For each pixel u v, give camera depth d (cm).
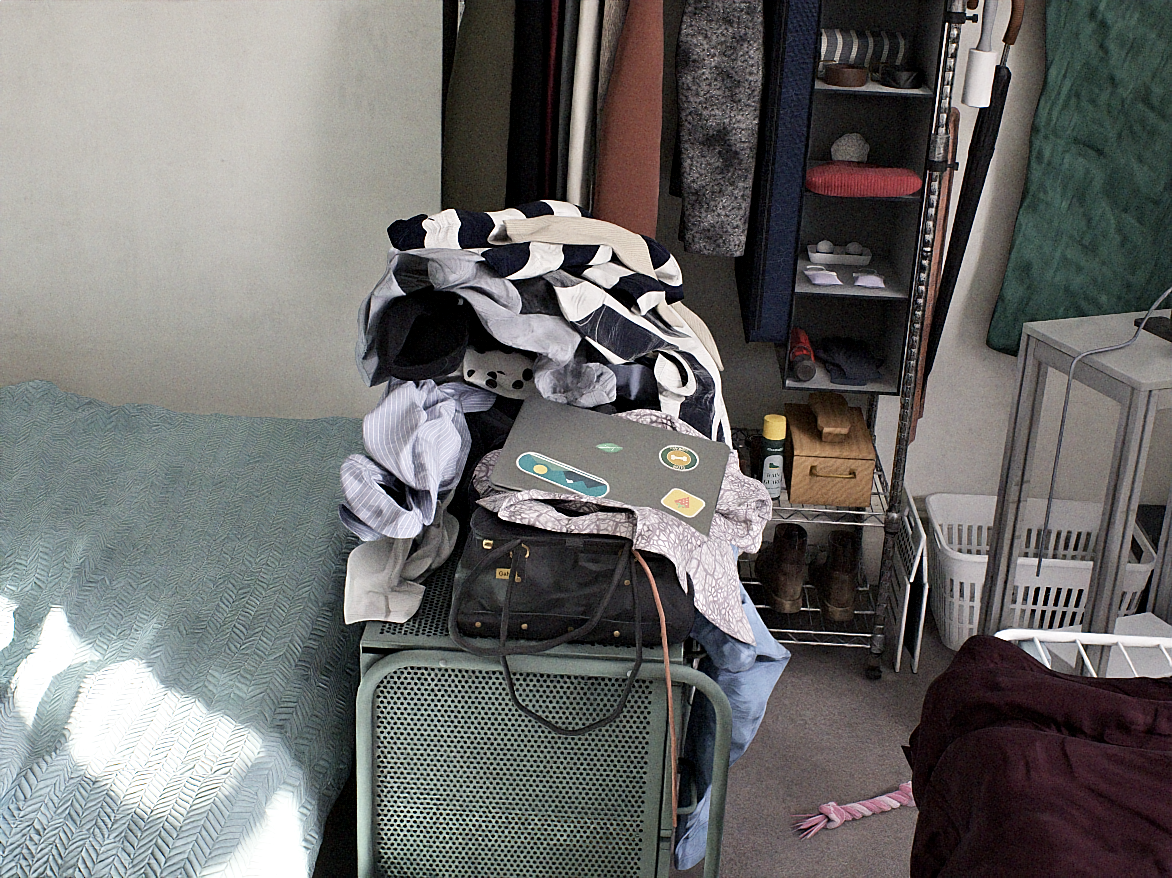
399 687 213.4
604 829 218.4
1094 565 280.9
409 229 236.5
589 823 218.1
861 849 289.0
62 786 201.4
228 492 288.8
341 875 275.7
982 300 360.9
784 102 291.0
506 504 208.7
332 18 306.0
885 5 324.2
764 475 331.1
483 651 203.2
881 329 347.8
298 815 215.8
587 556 207.5
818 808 300.0
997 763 171.0
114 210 321.5
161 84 311.8
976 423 371.8
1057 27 329.4
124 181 319.2
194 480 290.3
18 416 311.2
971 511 375.0
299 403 335.4
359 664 258.6
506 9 281.5
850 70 303.4
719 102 291.2
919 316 314.5
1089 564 344.0
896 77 304.9
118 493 284.1
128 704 220.0
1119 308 351.4
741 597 224.3
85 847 192.7
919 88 306.8
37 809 197.2
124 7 306.7
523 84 286.9
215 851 194.4
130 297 328.2
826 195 308.5
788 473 336.4
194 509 281.3
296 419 320.3
